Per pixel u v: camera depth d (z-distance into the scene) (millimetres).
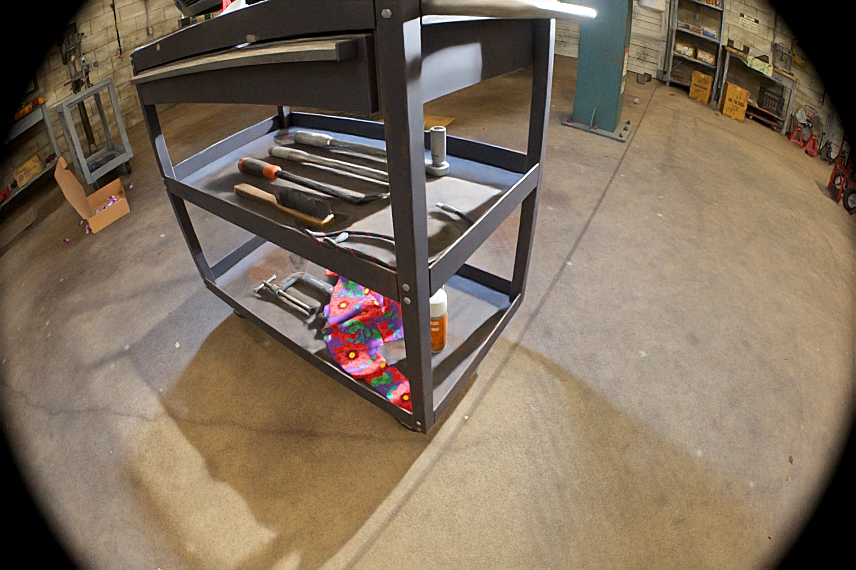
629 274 1274
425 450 853
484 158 820
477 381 990
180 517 687
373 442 870
